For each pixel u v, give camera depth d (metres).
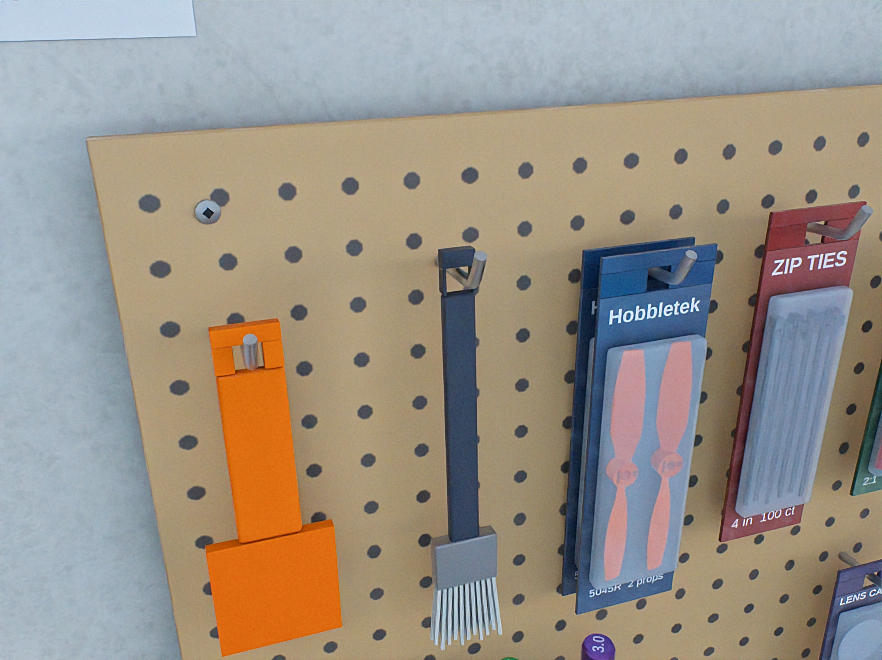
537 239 0.351
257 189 0.306
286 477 0.320
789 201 0.387
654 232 0.369
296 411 0.344
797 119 0.372
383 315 0.341
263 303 0.322
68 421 0.337
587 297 0.355
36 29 0.284
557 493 0.406
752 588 0.479
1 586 0.353
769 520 0.435
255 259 0.315
